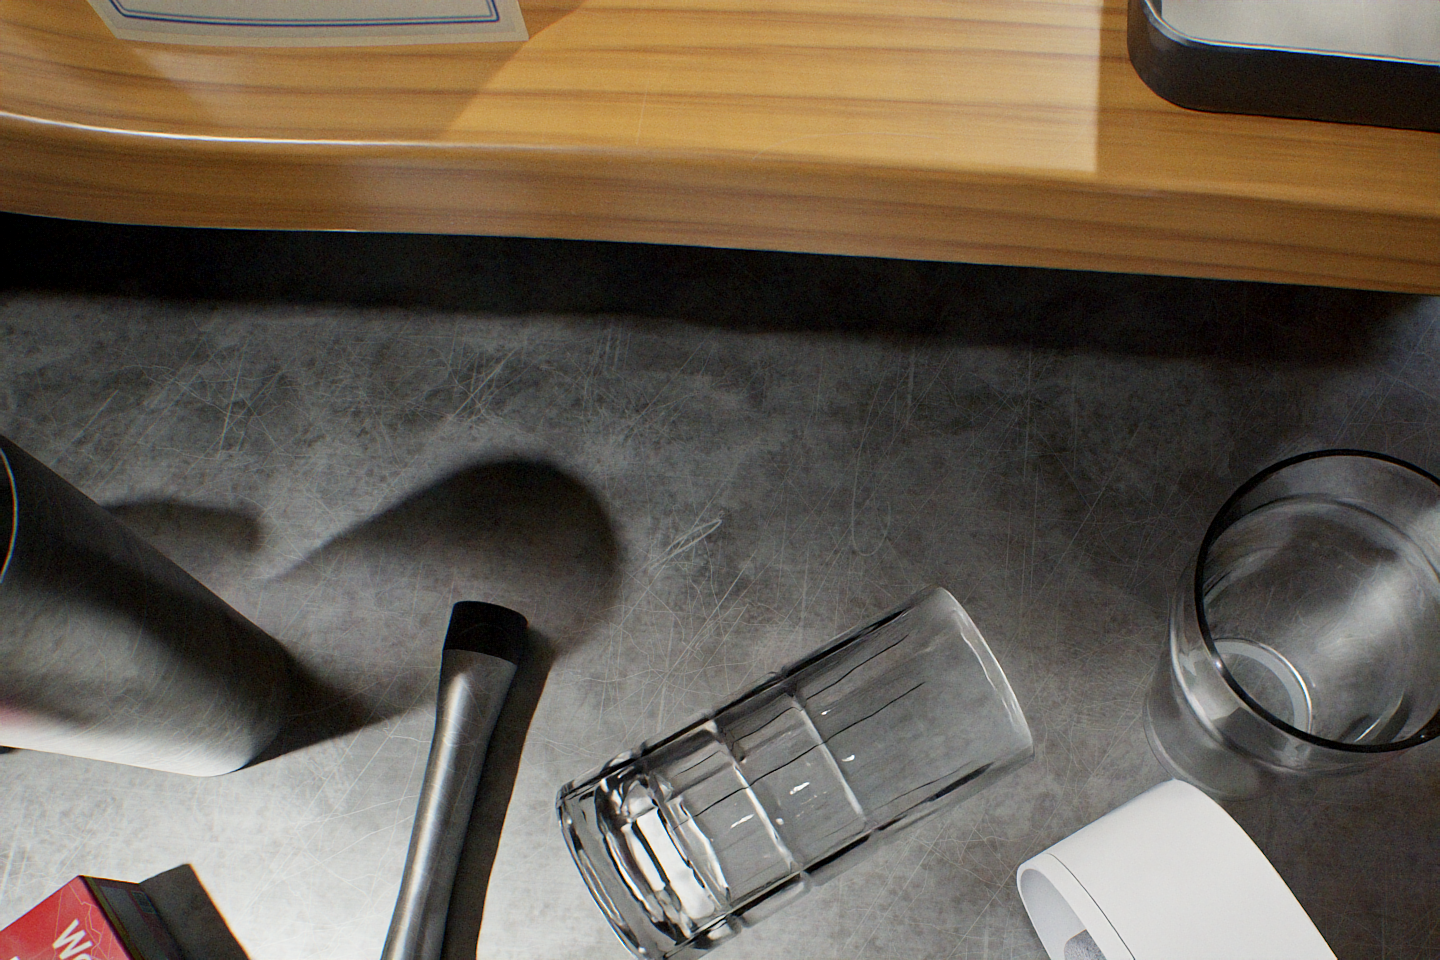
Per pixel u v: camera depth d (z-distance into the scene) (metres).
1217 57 0.277
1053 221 0.310
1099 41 0.304
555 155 0.297
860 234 0.321
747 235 0.325
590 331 0.516
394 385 0.510
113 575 0.352
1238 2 0.303
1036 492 0.500
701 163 0.297
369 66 0.302
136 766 0.470
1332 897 0.461
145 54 0.302
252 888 0.459
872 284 0.522
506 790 0.469
